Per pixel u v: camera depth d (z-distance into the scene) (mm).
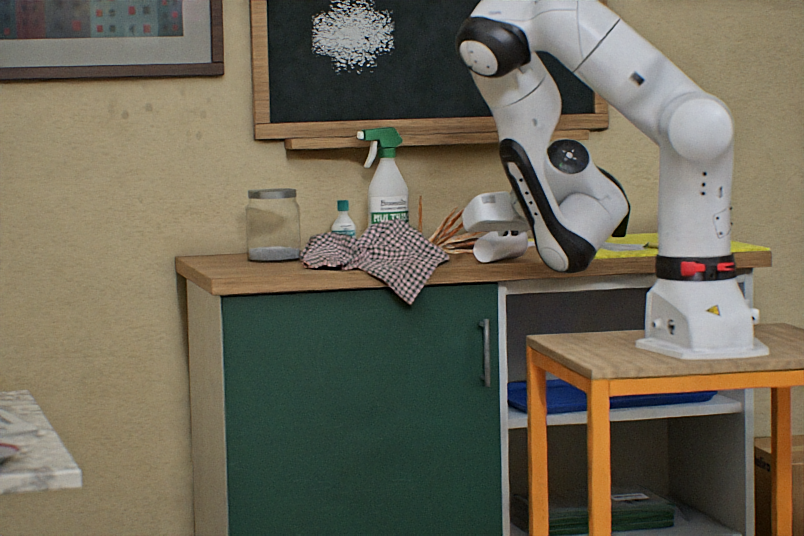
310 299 3457
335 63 3844
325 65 3839
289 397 3463
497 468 3572
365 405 3499
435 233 3744
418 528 3544
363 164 3890
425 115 3898
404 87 3882
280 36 3812
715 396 3796
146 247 3798
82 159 3753
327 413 3483
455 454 3549
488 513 3575
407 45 3876
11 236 3733
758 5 4068
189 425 3851
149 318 3812
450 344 3528
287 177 3855
